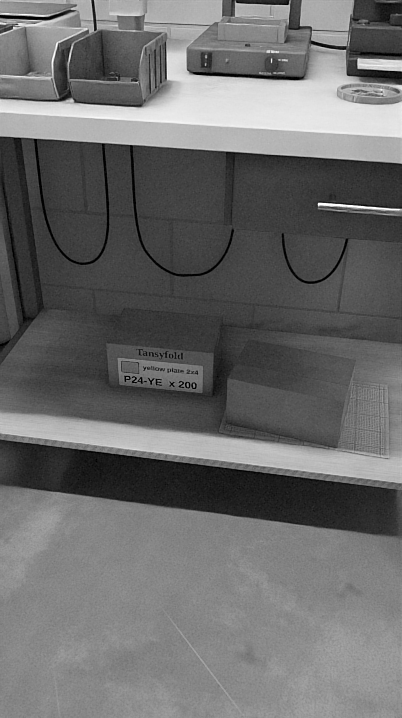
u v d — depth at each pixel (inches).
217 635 49.06
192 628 49.50
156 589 52.26
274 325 72.96
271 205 38.56
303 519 58.53
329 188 37.48
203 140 35.48
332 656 47.85
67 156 66.16
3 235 69.95
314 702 45.05
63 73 38.51
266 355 56.97
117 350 58.57
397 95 39.52
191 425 56.65
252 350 57.57
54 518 58.09
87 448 54.70
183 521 58.08
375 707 44.85
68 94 39.89
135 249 70.59
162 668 46.86
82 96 37.87
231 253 69.08
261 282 70.35
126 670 46.68
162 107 37.74
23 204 64.99
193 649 48.10
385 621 50.29
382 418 57.77
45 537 56.33
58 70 37.73
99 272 72.81
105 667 46.84
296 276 67.84
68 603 51.06
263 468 52.83
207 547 55.78
